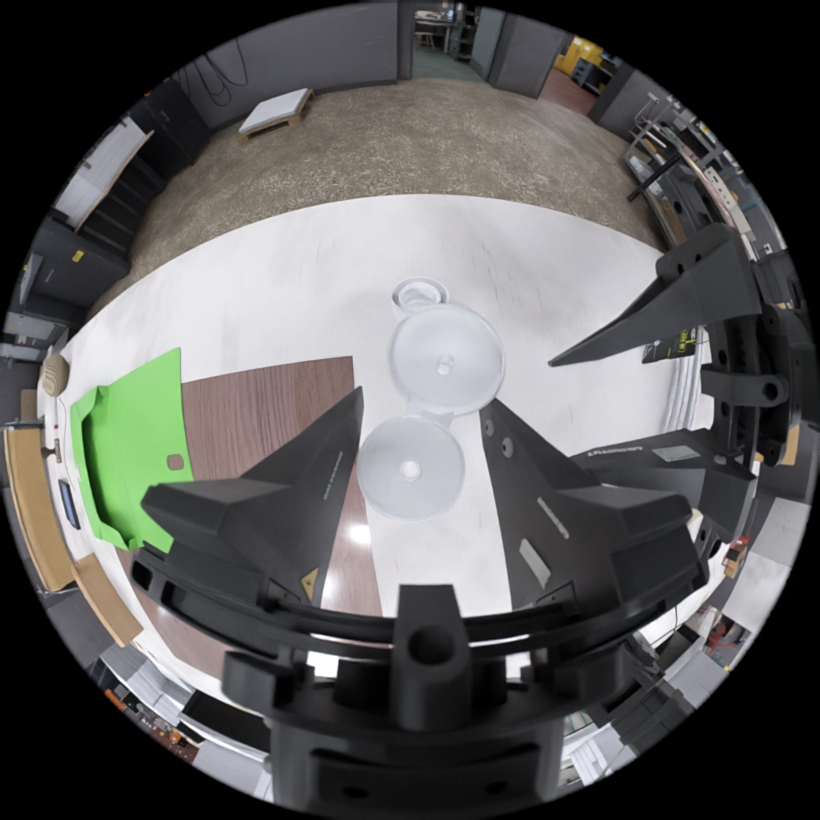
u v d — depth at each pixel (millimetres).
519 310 208
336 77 839
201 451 202
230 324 202
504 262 207
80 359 192
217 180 1048
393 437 97
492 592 212
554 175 1104
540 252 208
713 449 51
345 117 1060
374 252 205
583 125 1100
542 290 208
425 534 209
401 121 1073
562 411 210
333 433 76
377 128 1071
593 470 70
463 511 210
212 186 1048
